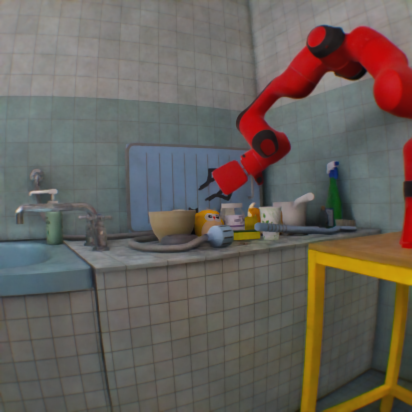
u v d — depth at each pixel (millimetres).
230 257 915
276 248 985
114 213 1540
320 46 835
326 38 818
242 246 1024
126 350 770
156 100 1641
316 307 800
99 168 1507
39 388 668
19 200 1331
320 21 1461
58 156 1415
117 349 760
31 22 1325
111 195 1534
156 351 808
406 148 659
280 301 1002
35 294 680
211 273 886
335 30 813
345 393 1124
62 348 703
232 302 917
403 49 1098
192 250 982
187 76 1724
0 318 637
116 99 1543
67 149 1435
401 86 588
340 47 830
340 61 864
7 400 626
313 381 805
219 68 1821
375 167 1288
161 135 1654
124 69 1559
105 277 752
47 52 1374
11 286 647
